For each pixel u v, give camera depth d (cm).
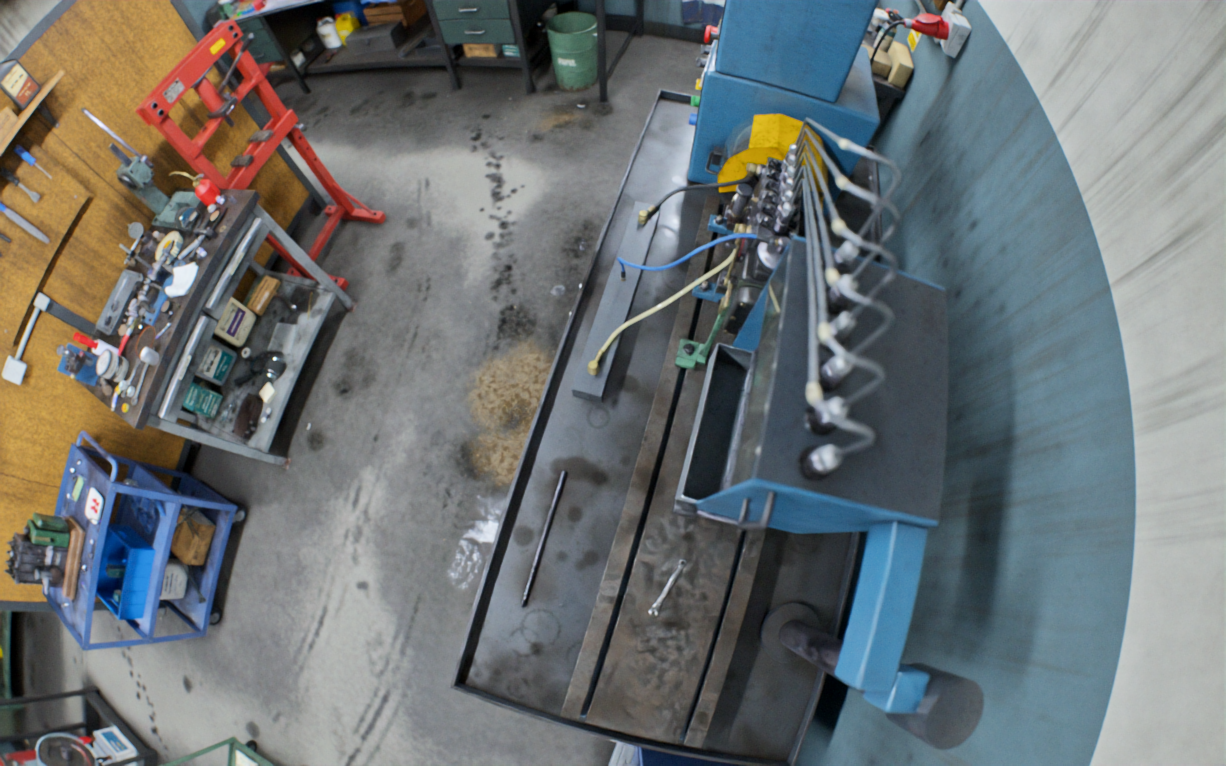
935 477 43.2
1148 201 35.8
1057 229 59.2
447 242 220.1
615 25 279.3
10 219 59.6
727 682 86.1
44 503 90.6
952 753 50.0
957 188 99.2
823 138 96.7
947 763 49.6
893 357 47.8
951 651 63.7
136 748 118.5
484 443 187.3
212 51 100.2
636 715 77.7
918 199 123.6
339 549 172.8
